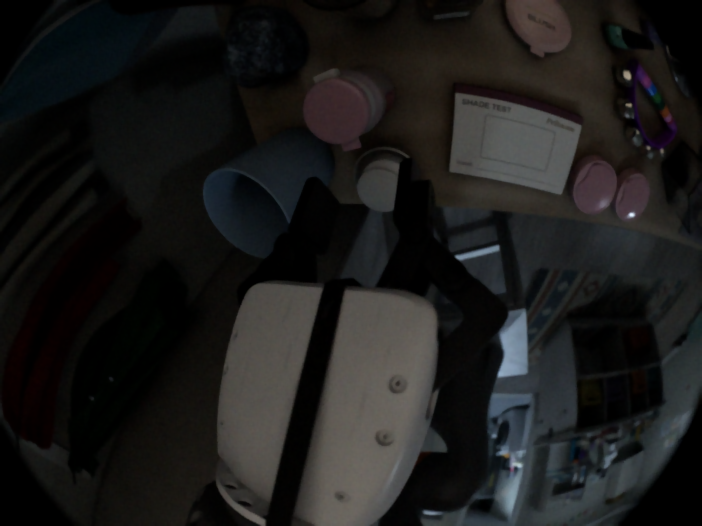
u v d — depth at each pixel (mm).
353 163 302
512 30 121
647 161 110
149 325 476
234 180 267
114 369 365
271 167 206
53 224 260
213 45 600
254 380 87
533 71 144
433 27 156
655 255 602
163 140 599
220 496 63
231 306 737
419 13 149
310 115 168
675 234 110
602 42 66
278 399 78
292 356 85
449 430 414
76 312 303
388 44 184
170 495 272
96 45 87
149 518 183
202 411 475
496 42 142
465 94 188
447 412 443
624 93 87
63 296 310
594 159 157
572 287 1096
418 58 186
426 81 201
